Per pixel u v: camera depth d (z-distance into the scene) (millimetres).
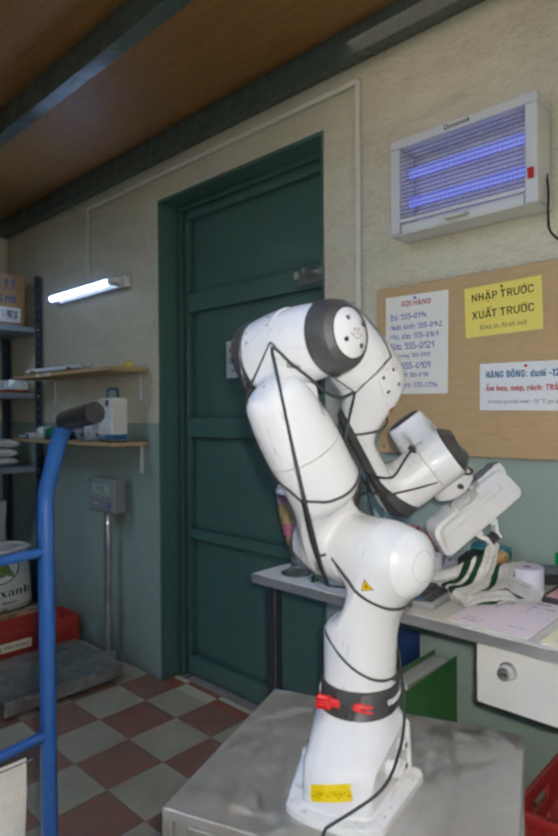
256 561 2364
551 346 1437
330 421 828
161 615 2559
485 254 1561
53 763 943
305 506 767
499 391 1525
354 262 1850
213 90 2137
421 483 1055
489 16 1549
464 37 1597
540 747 1472
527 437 1477
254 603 2374
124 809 1726
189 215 2597
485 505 1191
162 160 2509
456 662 1592
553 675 958
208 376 2560
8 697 2248
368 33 1742
